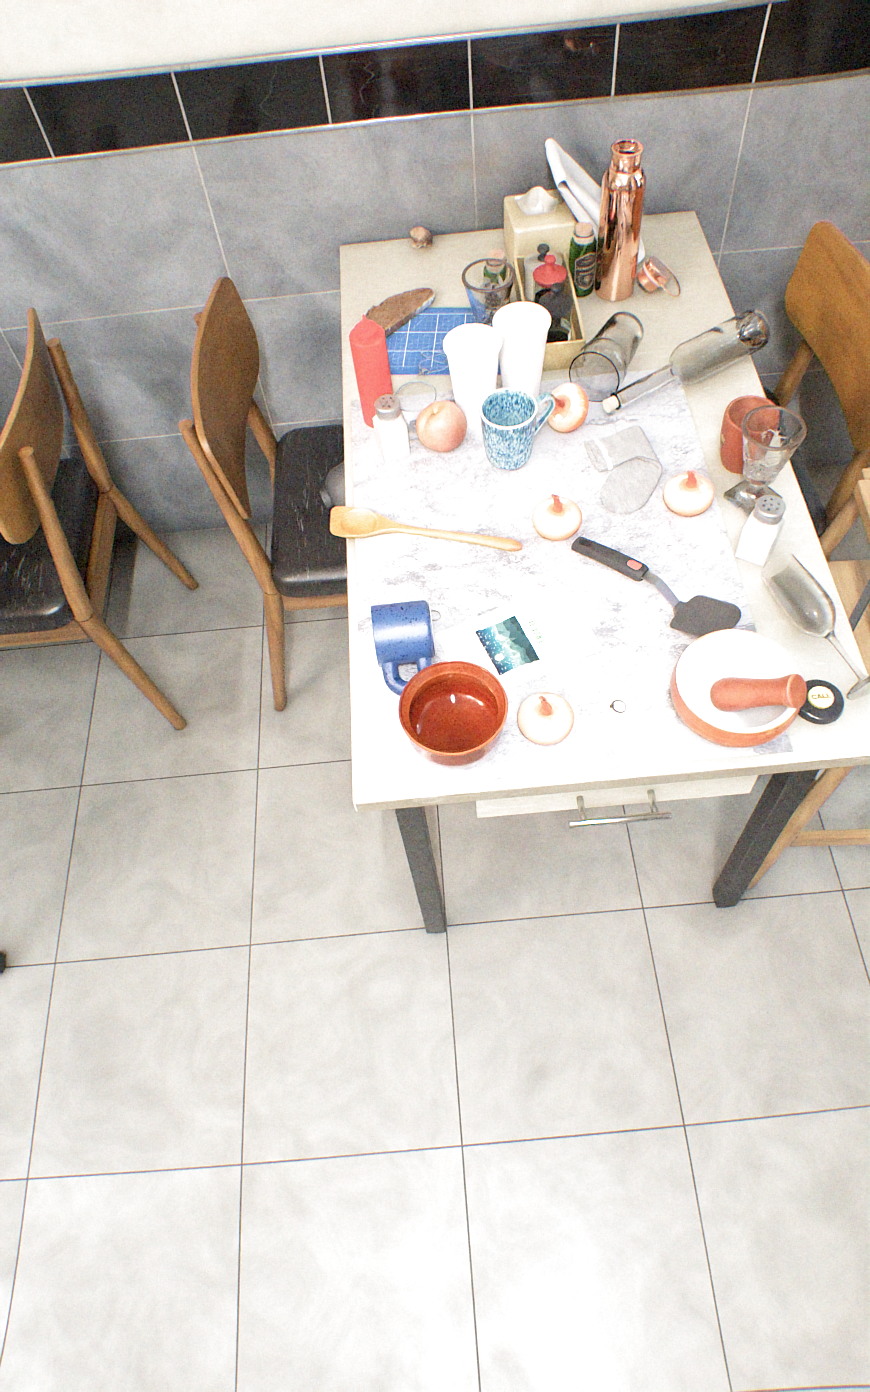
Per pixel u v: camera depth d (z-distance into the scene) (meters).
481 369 1.391
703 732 1.125
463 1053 1.716
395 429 1.423
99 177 1.641
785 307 1.787
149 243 1.757
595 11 1.482
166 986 1.817
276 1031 1.759
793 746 1.172
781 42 1.534
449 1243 1.559
